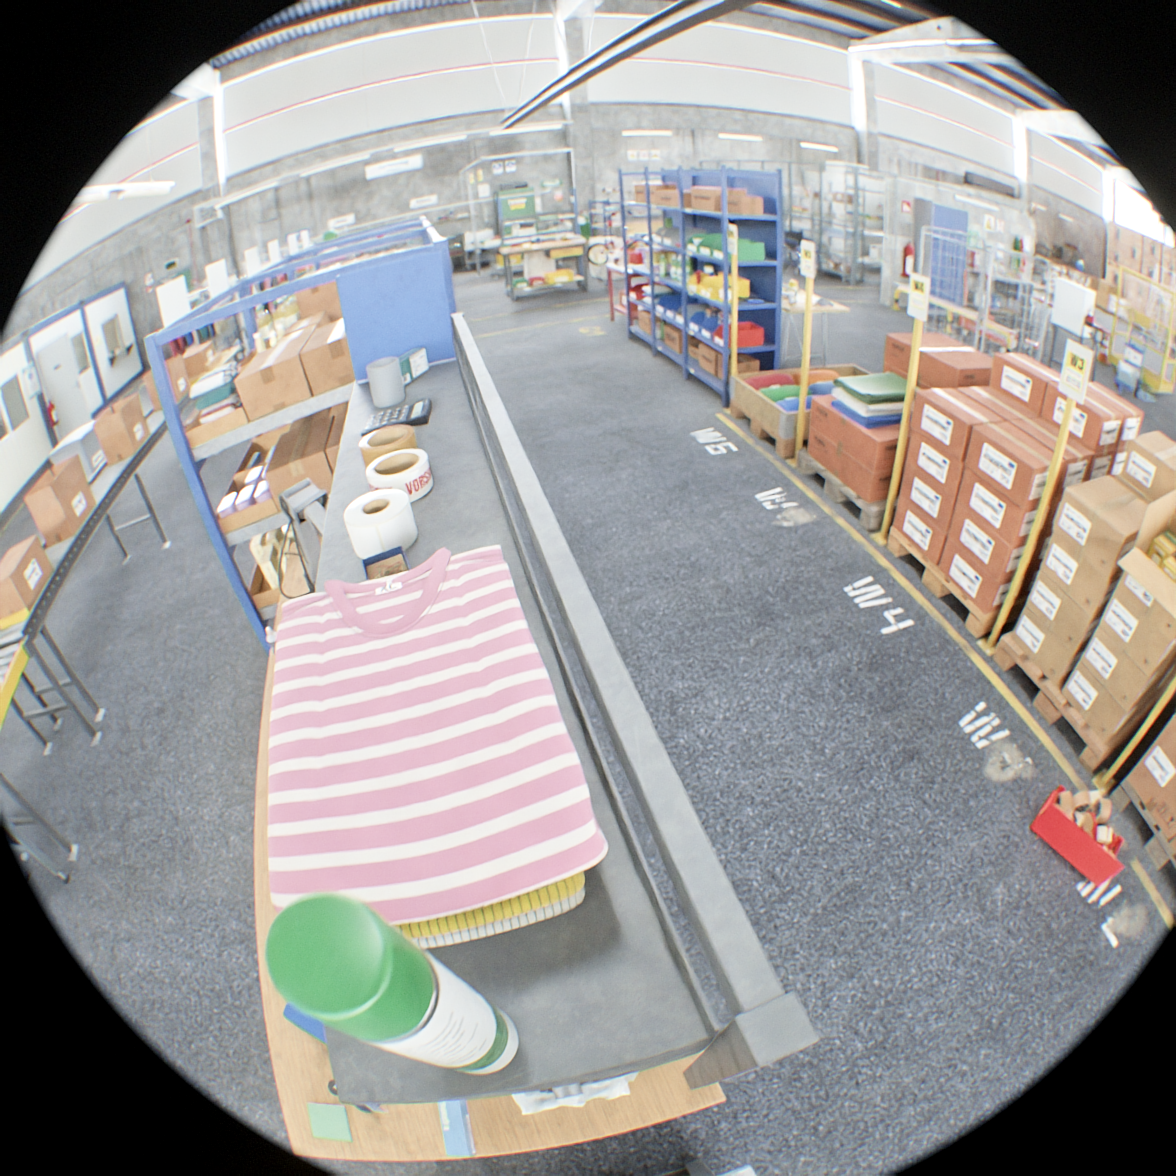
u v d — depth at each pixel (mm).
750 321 4751
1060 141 13239
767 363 4710
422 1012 200
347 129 9512
